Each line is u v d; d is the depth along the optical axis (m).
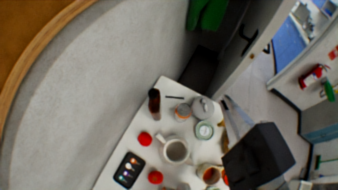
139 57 0.383
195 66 1.572
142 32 0.324
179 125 0.528
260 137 0.122
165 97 0.577
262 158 0.108
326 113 0.609
